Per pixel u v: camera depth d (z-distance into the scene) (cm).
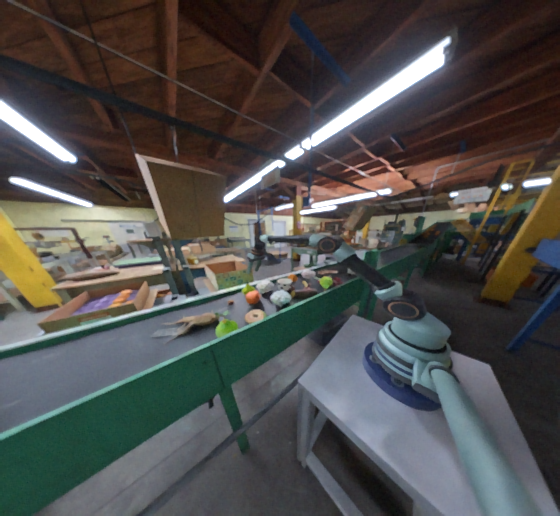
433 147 231.6
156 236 109.2
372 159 260.6
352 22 100.2
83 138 169.3
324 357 44.2
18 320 164.3
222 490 52.6
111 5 90.1
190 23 86.2
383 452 25.1
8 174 322.9
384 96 108.5
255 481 54.3
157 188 62.8
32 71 46.3
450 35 77.8
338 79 117.1
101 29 100.5
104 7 90.8
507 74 123.6
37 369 37.9
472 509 19.9
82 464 26.3
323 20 98.9
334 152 254.3
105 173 290.2
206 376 37.4
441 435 27.0
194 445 64.0
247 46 104.4
